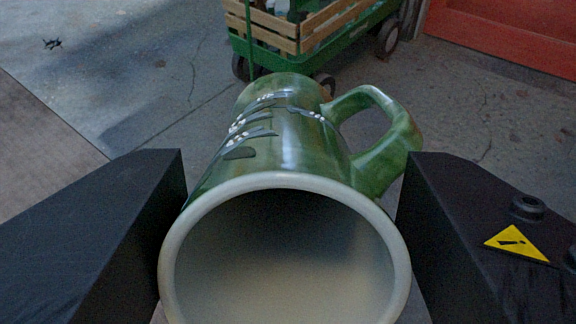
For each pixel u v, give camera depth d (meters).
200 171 1.450
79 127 1.642
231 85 1.818
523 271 0.059
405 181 0.099
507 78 1.786
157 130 1.615
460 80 1.788
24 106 0.483
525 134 1.532
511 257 0.062
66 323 0.050
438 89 1.748
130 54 2.030
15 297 0.054
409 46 2.002
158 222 0.083
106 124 1.651
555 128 1.550
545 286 0.057
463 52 1.944
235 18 1.448
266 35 1.384
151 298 0.079
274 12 1.598
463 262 0.065
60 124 0.457
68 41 2.136
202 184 0.082
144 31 2.193
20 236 0.066
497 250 0.063
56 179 0.398
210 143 1.552
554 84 1.742
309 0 1.887
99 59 2.004
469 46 1.946
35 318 0.051
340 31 1.613
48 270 0.059
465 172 0.087
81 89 1.828
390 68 1.873
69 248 0.063
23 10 2.403
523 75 1.796
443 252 0.074
